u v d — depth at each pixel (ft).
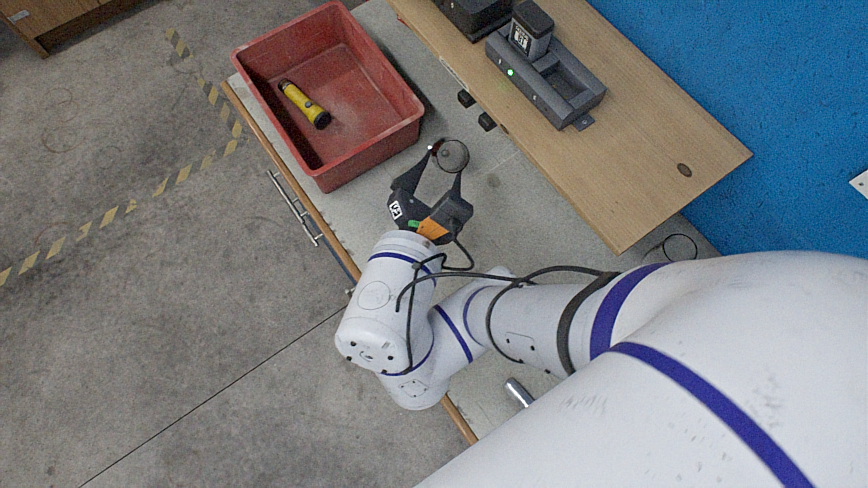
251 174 7.085
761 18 2.294
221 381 6.096
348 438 5.846
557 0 3.123
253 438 5.863
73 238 6.785
